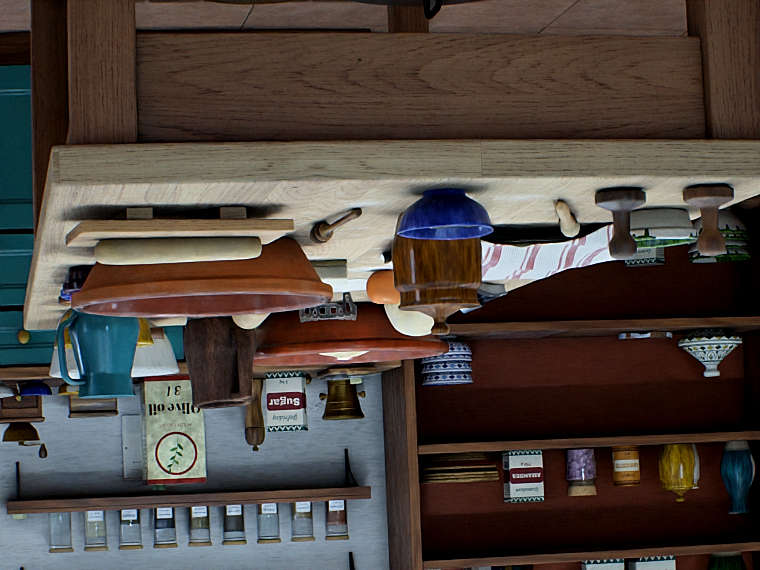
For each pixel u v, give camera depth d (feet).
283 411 16.936
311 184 7.164
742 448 18.432
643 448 18.832
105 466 17.730
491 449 17.472
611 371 18.791
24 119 16.299
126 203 7.397
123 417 17.768
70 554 17.627
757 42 7.623
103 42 7.057
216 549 17.925
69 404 17.299
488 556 17.582
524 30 17.511
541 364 18.641
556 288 18.703
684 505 18.902
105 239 7.637
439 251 7.917
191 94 7.195
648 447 18.844
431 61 7.402
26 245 16.246
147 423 16.514
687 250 19.012
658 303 18.924
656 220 8.230
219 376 11.702
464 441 18.446
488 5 16.486
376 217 8.169
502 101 7.457
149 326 12.328
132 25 7.085
